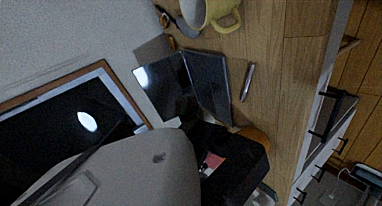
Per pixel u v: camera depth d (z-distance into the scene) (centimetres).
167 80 55.1
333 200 90.8
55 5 41.3
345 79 71.1
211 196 5.1
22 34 40.1
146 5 53.2
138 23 54.0
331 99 74.8
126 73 58.2
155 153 5.4
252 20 24.5
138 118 81.2
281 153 38.5
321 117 68.3
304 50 20.5
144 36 56.7
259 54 27.1
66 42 45.4
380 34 54.8
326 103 73.8
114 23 50.1
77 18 44.7
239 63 32.9
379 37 55.3
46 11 40.8
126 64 57.0
